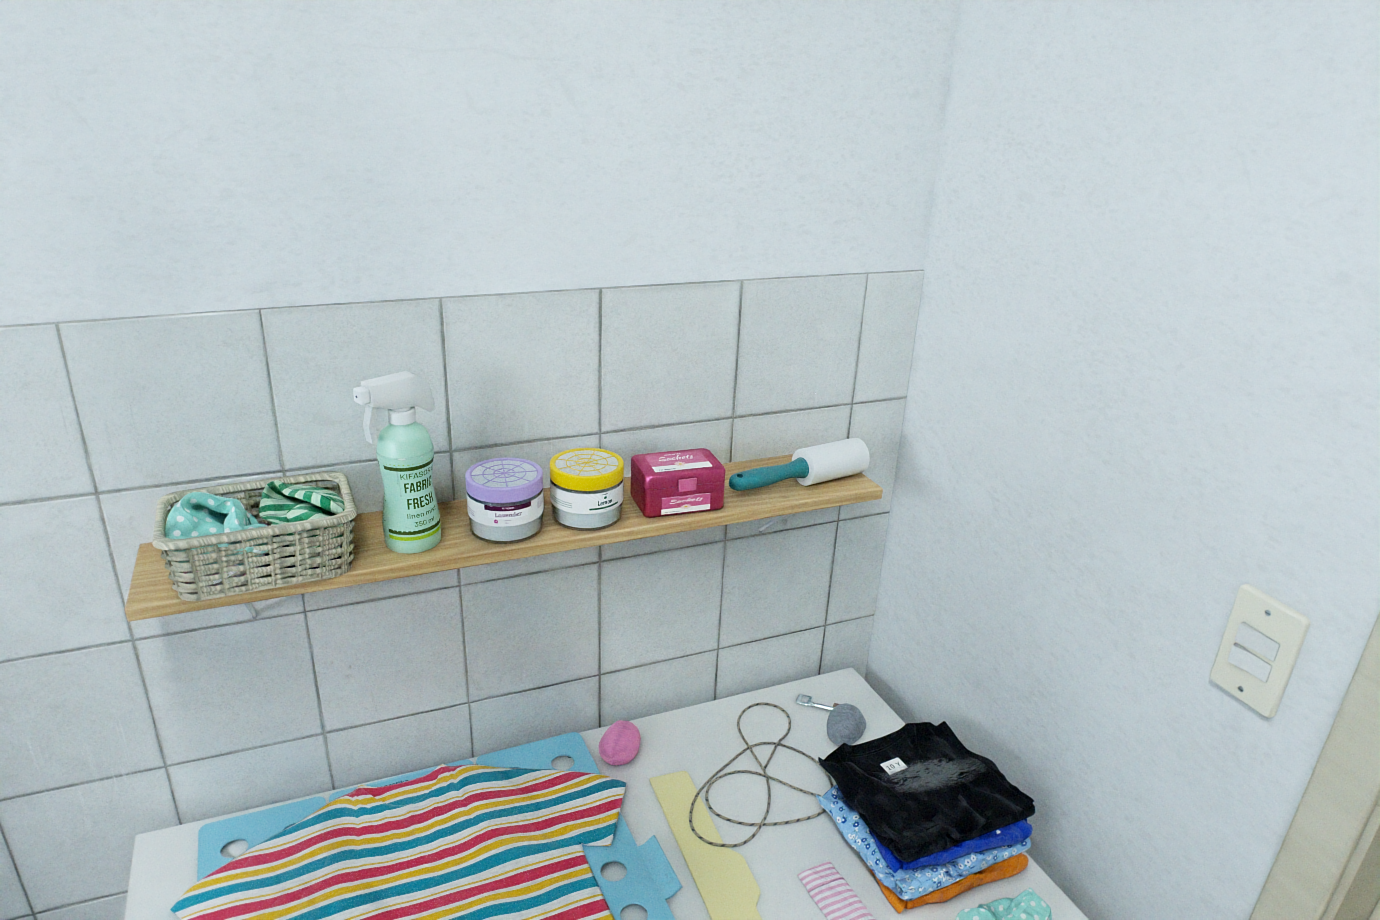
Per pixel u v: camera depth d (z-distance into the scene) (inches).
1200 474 38.27
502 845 46.49
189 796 48.32
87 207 36.50
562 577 52.05
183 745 47.04
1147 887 43.53
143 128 36.20
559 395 47.60
